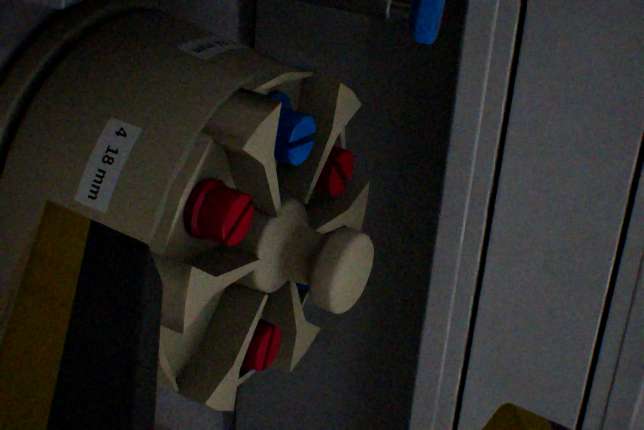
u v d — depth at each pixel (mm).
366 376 537
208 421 569
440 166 473
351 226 430
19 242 367
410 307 509
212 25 466
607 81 364
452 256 418
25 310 65
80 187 356
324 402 556
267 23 488
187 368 386
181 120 355
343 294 377
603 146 373
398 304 511
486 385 434
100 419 59
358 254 377
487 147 394
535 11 367
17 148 364
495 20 374
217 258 371
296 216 387
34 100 367
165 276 347
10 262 371
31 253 71
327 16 472
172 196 347
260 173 365
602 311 397
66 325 66
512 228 402
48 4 328
